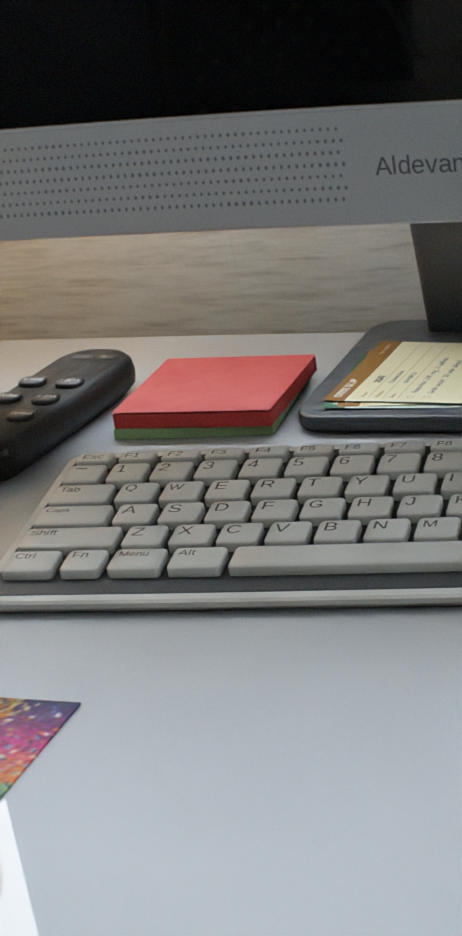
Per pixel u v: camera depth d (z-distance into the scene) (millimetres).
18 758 620
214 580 716
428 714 614
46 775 609
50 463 879
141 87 857
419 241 929
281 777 589
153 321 1087
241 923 518
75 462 833
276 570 711
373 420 854
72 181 885
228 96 845
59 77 868
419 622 677
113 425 916
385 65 815
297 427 880
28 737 633
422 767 583
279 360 932
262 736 615
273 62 831
